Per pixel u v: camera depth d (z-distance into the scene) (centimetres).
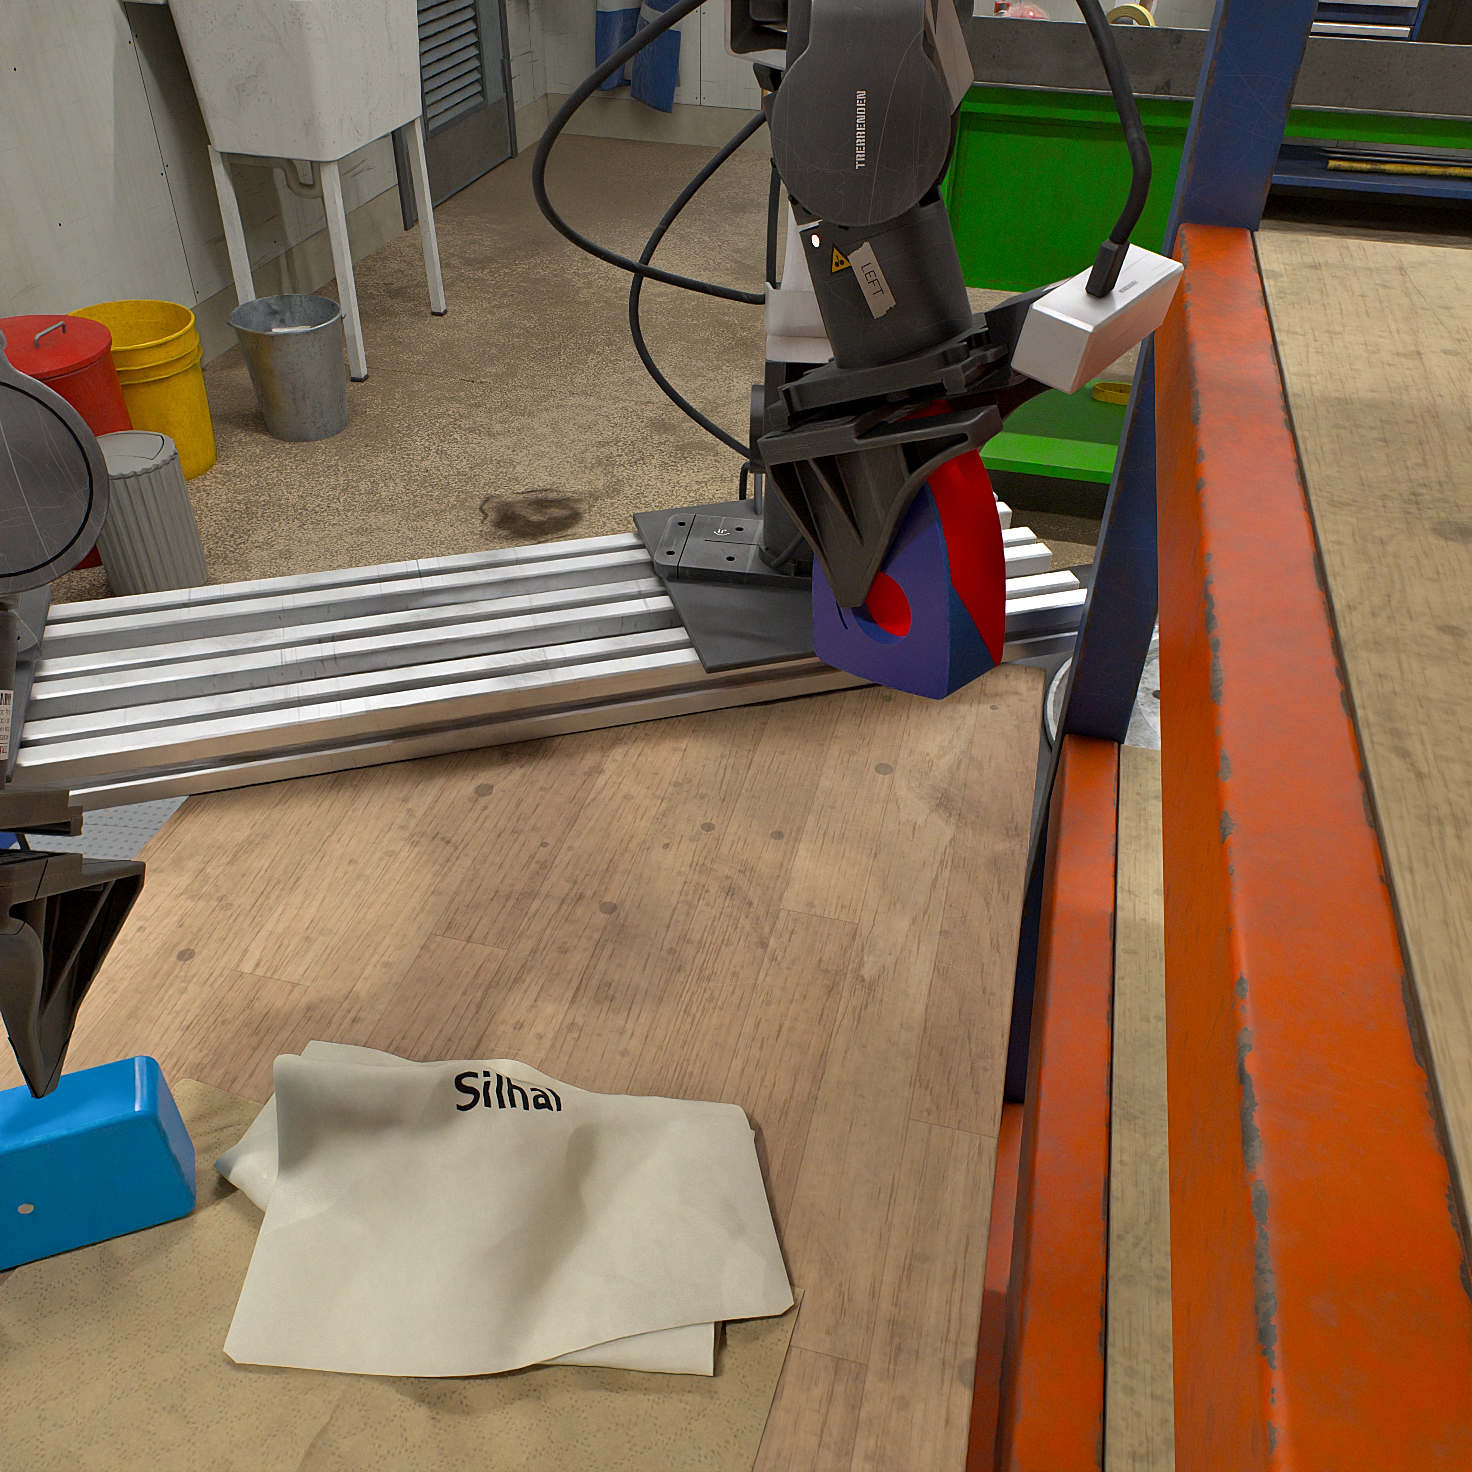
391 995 62.8
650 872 69.9
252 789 74.6
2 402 32.1
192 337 284.4
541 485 297.0
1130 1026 65.0
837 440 50.6
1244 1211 21.7
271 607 82.3
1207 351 50.8
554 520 283.9
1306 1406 18.8
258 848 70.8
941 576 53.3
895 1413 47.8
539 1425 47.2
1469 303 55.9
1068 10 476.9
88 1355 48.8
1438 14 451.6
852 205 41.9
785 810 74.1
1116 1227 56.3
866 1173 55.7
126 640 80.6
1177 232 64.3
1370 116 219.5
